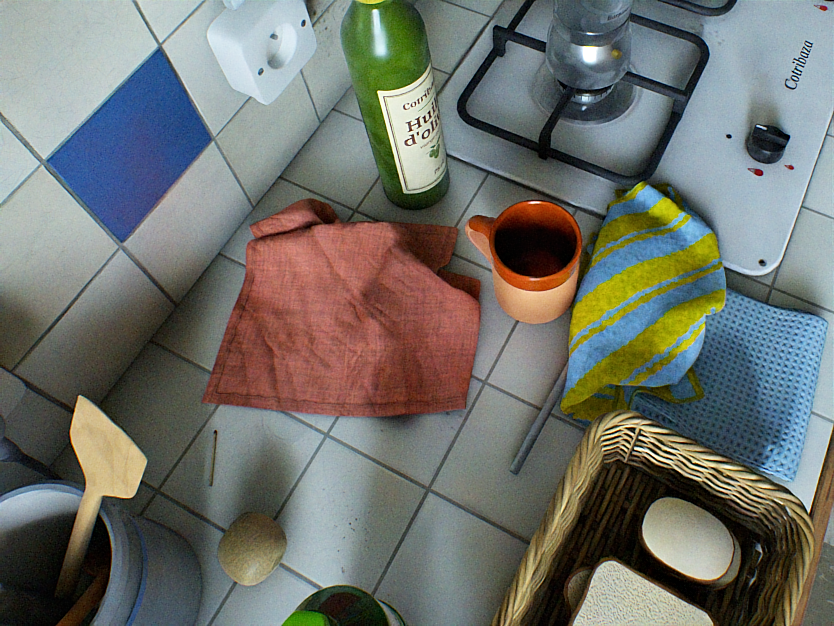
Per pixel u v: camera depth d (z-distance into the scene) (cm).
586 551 60.5
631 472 63.7
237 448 65.8
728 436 63.9
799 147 80.8
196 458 65.4
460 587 59.8
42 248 55.5
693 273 70.9
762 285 73.3
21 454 53.1
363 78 61.6
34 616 50.8
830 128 83.2
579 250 64.7
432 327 69.2
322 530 62.2
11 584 54.0
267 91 66.9
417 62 61.5
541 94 84.8
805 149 80.7
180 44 60.4
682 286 69.6
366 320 69.2
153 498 63.7
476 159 80.6
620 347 66.2
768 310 70.3
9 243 52.7
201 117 66.1
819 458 64.7
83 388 65.0
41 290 56.9
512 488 63.7
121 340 67.2
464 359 68.8
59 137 53.2
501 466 64.7
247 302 72.9
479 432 66.2
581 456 57.4
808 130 82.0
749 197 77.6
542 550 54.2
